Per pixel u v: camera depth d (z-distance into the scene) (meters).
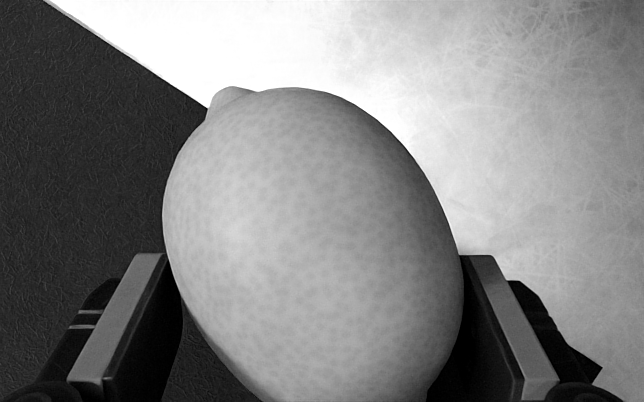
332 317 0.085
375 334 0.086
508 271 0.140
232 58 0.143
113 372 0.080
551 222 0.140
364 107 0.142
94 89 0.142
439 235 0.096
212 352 0.141
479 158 0.141
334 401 0.090
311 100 0.100
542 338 0.094
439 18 0.141
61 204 0.143
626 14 0.139
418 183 0.099
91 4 0.145
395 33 0.142
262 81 0.143
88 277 0.142
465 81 0.141
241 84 0.143
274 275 0.086
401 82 0.142
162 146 0.141
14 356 0.143
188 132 0.141
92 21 0.145
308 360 0.086
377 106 0.142
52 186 0.143
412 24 0.141
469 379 0.104
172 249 0.099
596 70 0.139
